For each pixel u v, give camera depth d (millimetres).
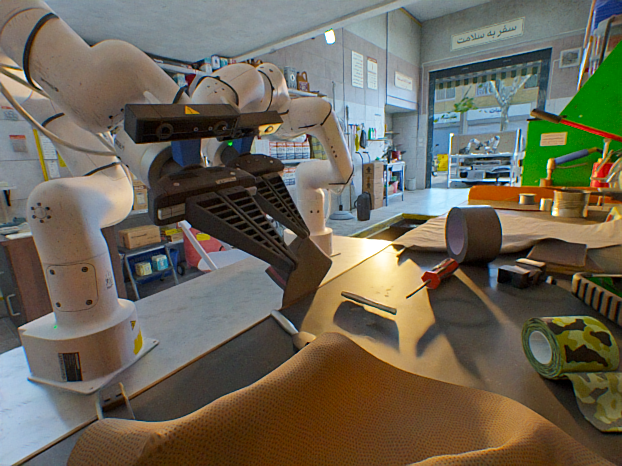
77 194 425
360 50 5999
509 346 358
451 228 658
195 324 593
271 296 697
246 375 332
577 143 1312
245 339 399
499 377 311
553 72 6771
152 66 397
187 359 489
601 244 688
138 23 2247
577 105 1288
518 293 485
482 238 565
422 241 764
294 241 514
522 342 335
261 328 423
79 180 448
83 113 381
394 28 7011
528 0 6775
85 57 374
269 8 2123
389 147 6160
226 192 357
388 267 623
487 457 192
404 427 241
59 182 419
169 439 170
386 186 6388
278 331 413
